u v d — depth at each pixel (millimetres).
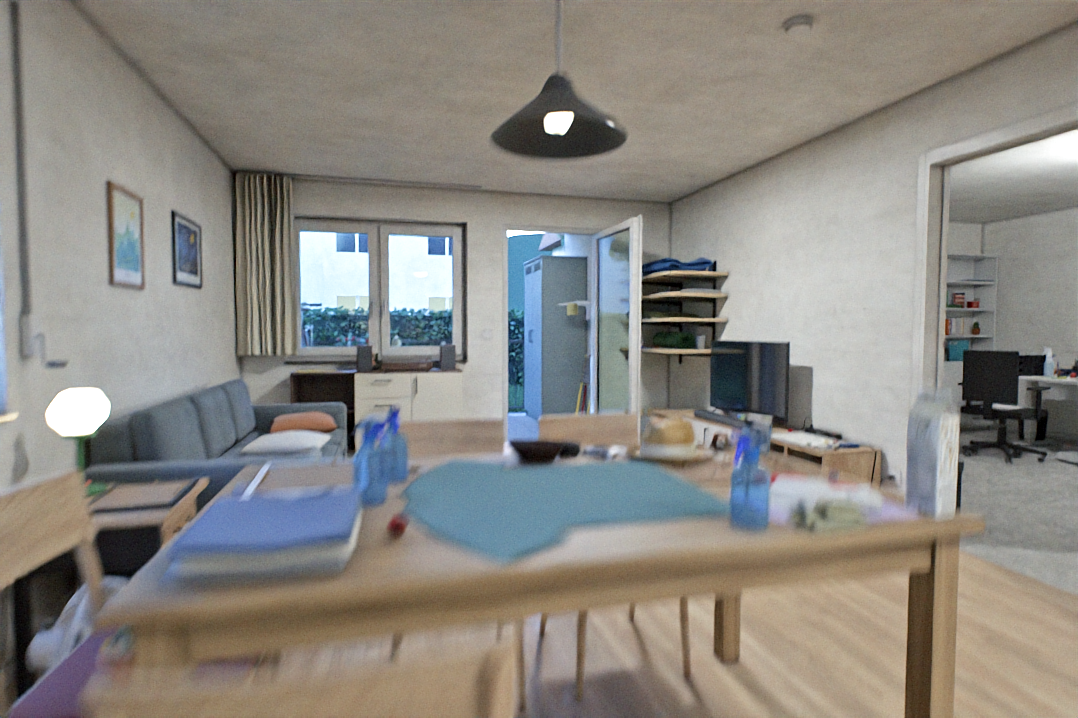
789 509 1256
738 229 4827
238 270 4794
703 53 2756
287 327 4919
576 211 5698
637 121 3651
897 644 2133
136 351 2903
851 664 2005
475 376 5516
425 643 2132
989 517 3595
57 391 2198
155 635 855
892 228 3369
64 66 2269
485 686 602
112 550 1838
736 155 4352
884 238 3423
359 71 2956
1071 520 3541
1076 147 4146
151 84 3118
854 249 3642
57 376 2199
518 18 2451
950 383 6591
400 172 4841
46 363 2018
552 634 2197
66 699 1080
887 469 3408
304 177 5006
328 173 4877
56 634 1541
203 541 916
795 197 4157
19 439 1966
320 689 549
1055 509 3760
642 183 5183
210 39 2634
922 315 3173
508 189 5414
